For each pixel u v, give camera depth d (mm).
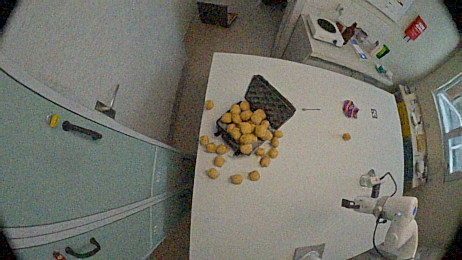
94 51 404
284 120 595
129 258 323
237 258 590
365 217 618
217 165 678
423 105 866
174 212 840
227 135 673
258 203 665
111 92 578
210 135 742
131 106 766
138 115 853
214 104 781
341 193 667
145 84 882
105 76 514
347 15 727
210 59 1793
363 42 855
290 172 701
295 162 713
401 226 150
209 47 1845
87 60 382
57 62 238
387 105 816
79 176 208
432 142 692
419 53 560
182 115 1608
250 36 1909
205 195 672
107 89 546
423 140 761
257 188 683
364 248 553
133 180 432
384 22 582
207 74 1736
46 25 125
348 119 774
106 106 553
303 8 821
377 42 702
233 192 678
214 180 690
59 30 192
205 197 670
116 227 307
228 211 655
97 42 403
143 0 584
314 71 849
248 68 839
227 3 2145
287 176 696
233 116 639
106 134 304
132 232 383
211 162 711
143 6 610
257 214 651
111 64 534
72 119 191
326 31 745
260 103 663
